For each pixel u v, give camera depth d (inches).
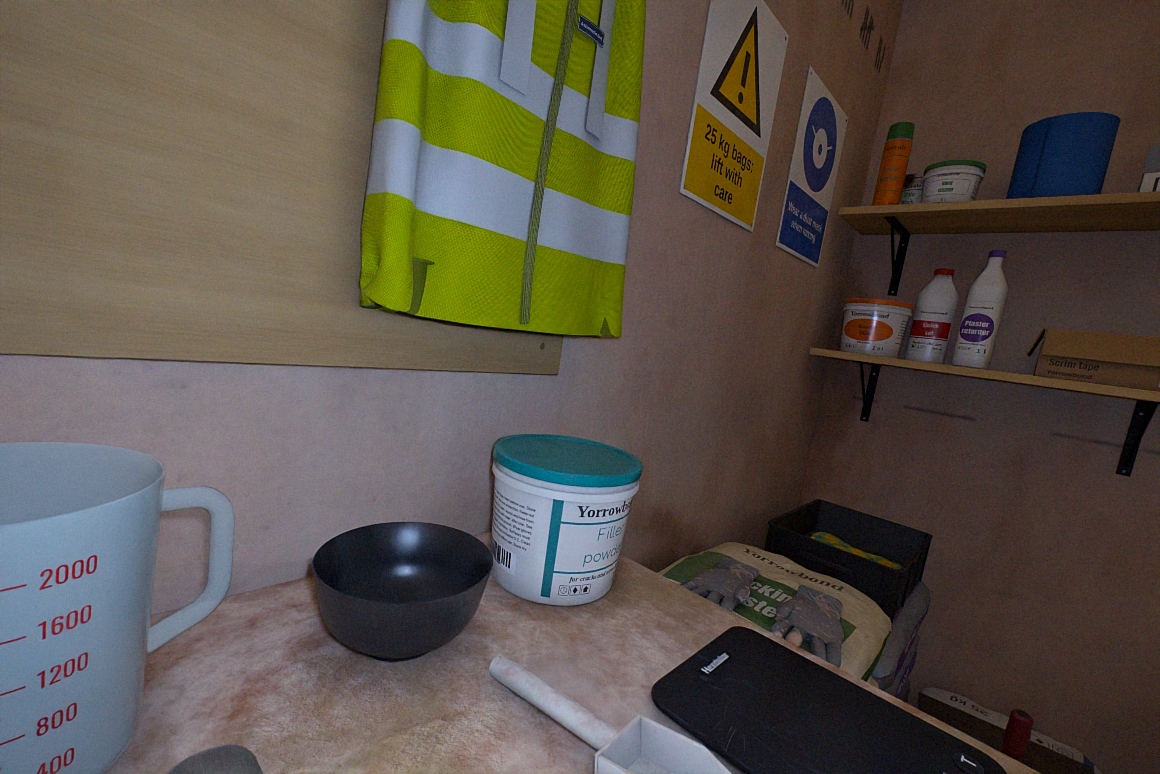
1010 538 52.97
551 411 30.26
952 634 56.32
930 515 57.69
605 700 16.15
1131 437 46.99
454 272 20.16
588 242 25.25
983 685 54.49
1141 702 46.71
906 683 55.58
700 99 34.53
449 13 18.81
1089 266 48.98
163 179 15.25
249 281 17.35
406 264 18.48
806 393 61.60
